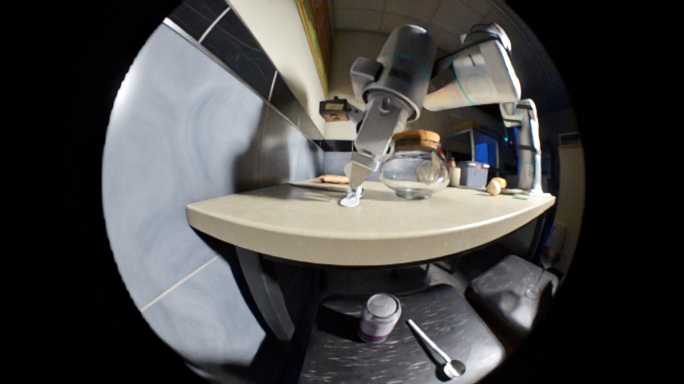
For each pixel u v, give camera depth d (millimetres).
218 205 123
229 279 156
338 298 285
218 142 160
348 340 152
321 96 956
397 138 230
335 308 247
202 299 78
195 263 95
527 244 404
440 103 197
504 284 141
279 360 158
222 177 178
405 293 285
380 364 85
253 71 197
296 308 448
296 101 478
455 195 273
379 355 107
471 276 627
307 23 346
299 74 467
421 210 154
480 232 90
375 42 1123
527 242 413
